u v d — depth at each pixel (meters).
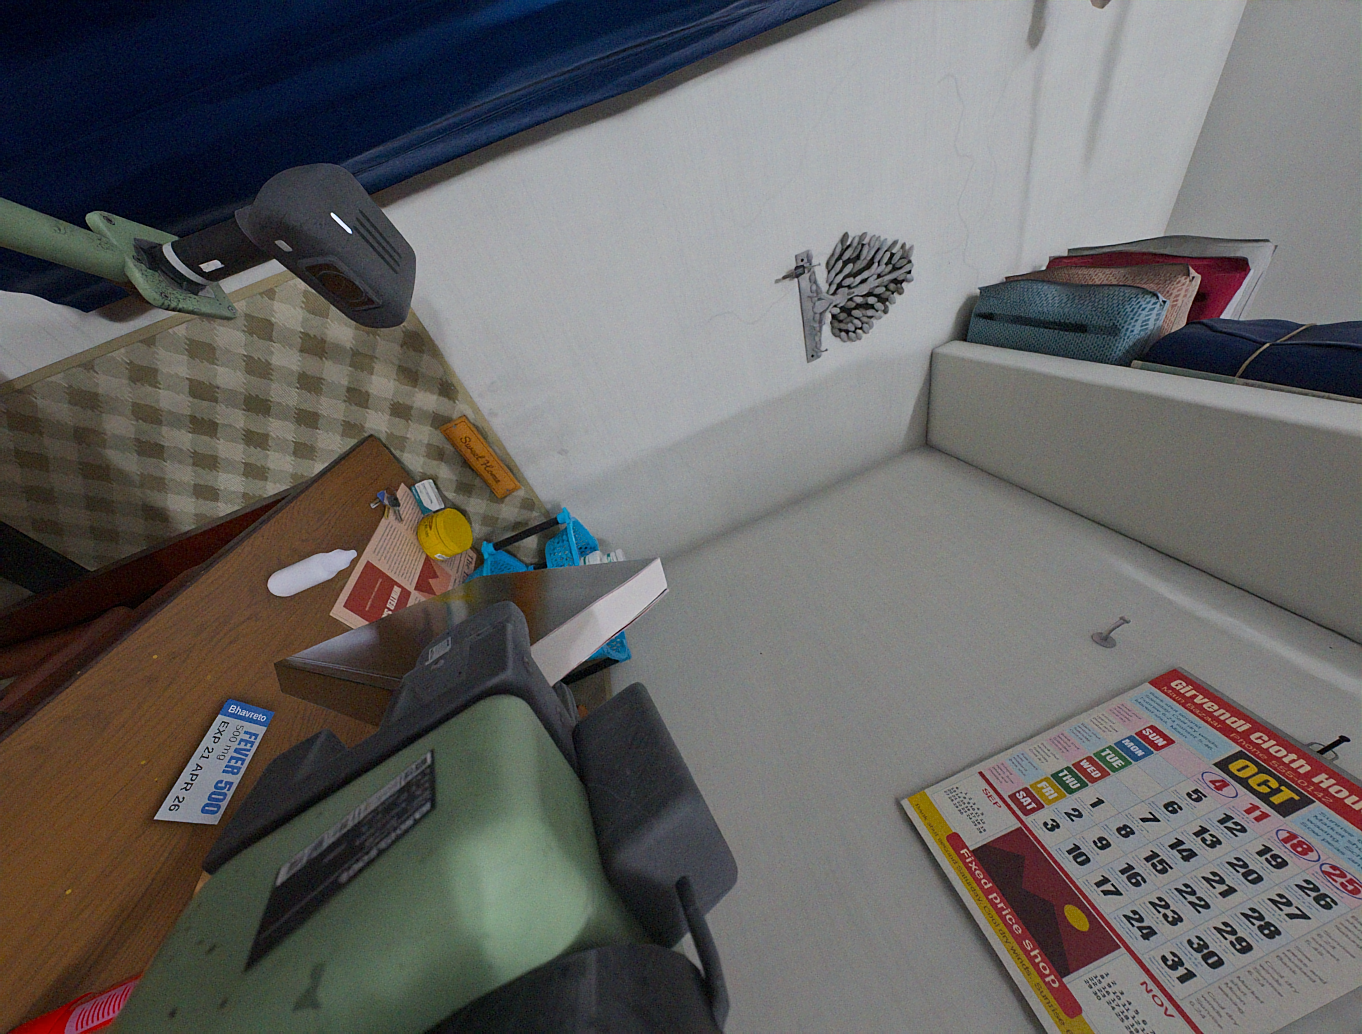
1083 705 0.538
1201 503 0.585
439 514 0.692
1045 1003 0.365
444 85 0.431
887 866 0.478
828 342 0.860
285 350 0.616
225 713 0.329
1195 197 0.877
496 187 0.588
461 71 0.426
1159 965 0.363
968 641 0.651
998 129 0.729
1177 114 0.803
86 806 0.248
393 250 0.265
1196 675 0.525
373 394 0.678
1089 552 0.703
